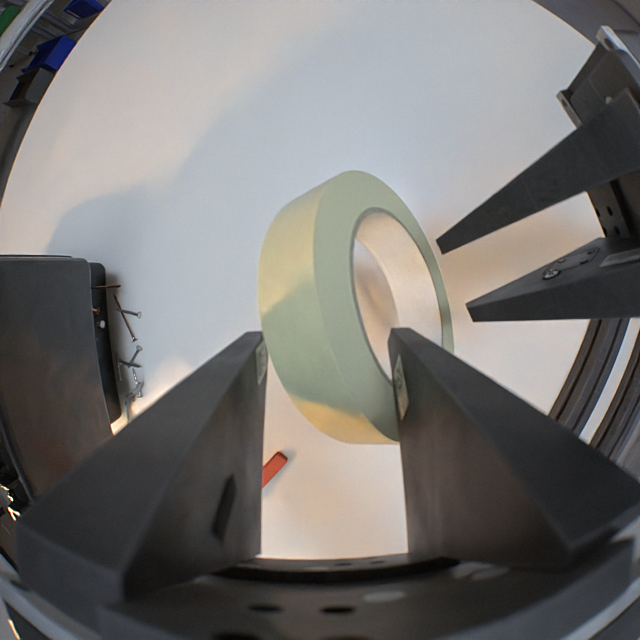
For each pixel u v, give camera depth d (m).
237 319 0.334
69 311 0.225
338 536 0.366
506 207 0.086
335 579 0.051
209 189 0.316
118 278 0.340
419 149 0.292
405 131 0.291
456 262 0.306
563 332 0.304
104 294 0.336
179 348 0.345
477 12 0.246
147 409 0.053
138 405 0.362
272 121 0.300
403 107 0.286
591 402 0.272
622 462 0.950
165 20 0.281
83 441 0.225
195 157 0.312
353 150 0.299
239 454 0.068
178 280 0.333
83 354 0.246
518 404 0.051
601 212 0.087
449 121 0.284
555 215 0.286
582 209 0.280
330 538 0.368
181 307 0.337
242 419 0.074
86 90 0.306
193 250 0.327
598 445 0.302
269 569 0.053
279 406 0.344
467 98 0.276
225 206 0.318
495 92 0.270
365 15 0.267
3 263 0.133
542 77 0.255
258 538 0.076
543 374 0.313
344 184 0.114
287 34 0.280
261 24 0.278
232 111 0.301
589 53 0.225
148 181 0.320
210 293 0.332
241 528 0.061
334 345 0.090
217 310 0.334
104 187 0.325
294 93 0.293
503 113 0.274
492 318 0.111
